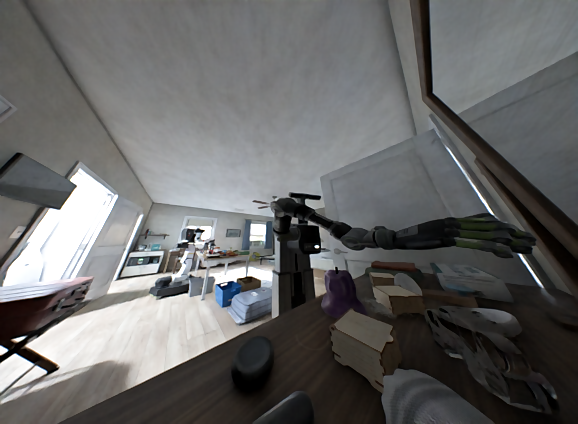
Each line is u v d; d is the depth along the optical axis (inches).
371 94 43.85
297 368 6.44
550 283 17.79
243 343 7.40
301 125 55.20
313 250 26.76
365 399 5.14
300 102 45.96
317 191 131.13
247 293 63.14
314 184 114.38
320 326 9.52
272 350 6.94
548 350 7.17
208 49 32.87
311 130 57.82
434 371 6.17
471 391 5.34
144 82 39.37
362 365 5.99
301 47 32.83
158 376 6.18
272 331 9.09
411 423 3.40
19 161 28.08
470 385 5.56
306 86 41.20
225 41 31.61
